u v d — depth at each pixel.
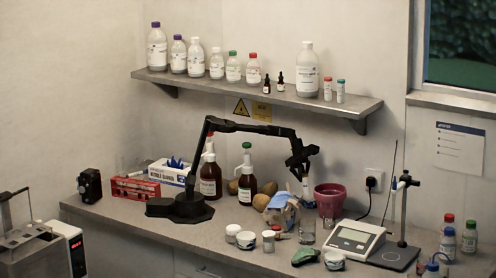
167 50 4.016
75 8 3.705
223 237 3.397
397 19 3.266
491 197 3.255
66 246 3.508
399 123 3.402
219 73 3.721
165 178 3.922
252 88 3.592
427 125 3.329
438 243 3.292
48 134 3.710
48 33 3.599
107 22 3.892
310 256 3.163
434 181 3.386
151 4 3.988
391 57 3.333
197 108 4.015
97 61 3.885
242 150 3.930
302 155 3.538
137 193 3.837
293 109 3.690
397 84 3.353
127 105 4.116
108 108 4.007
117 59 3.996
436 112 3.288
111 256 3.731
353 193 3.637
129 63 4.072
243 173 3.641
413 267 3.115
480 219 3.312
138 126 4.213
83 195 3.724
